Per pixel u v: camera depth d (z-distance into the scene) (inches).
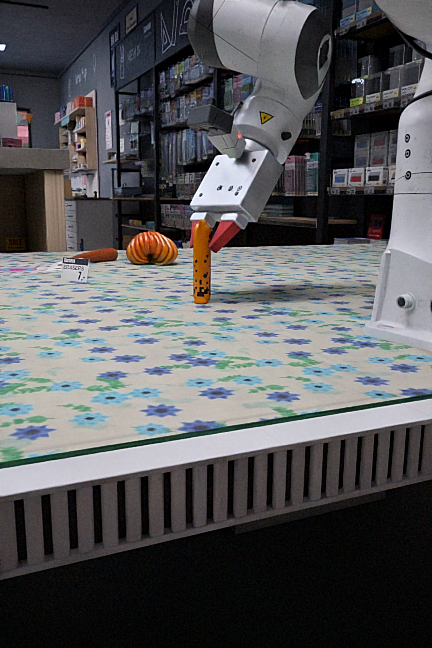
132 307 28.97
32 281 37.64
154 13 176.72
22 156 58.48
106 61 283.94
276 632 36.12
